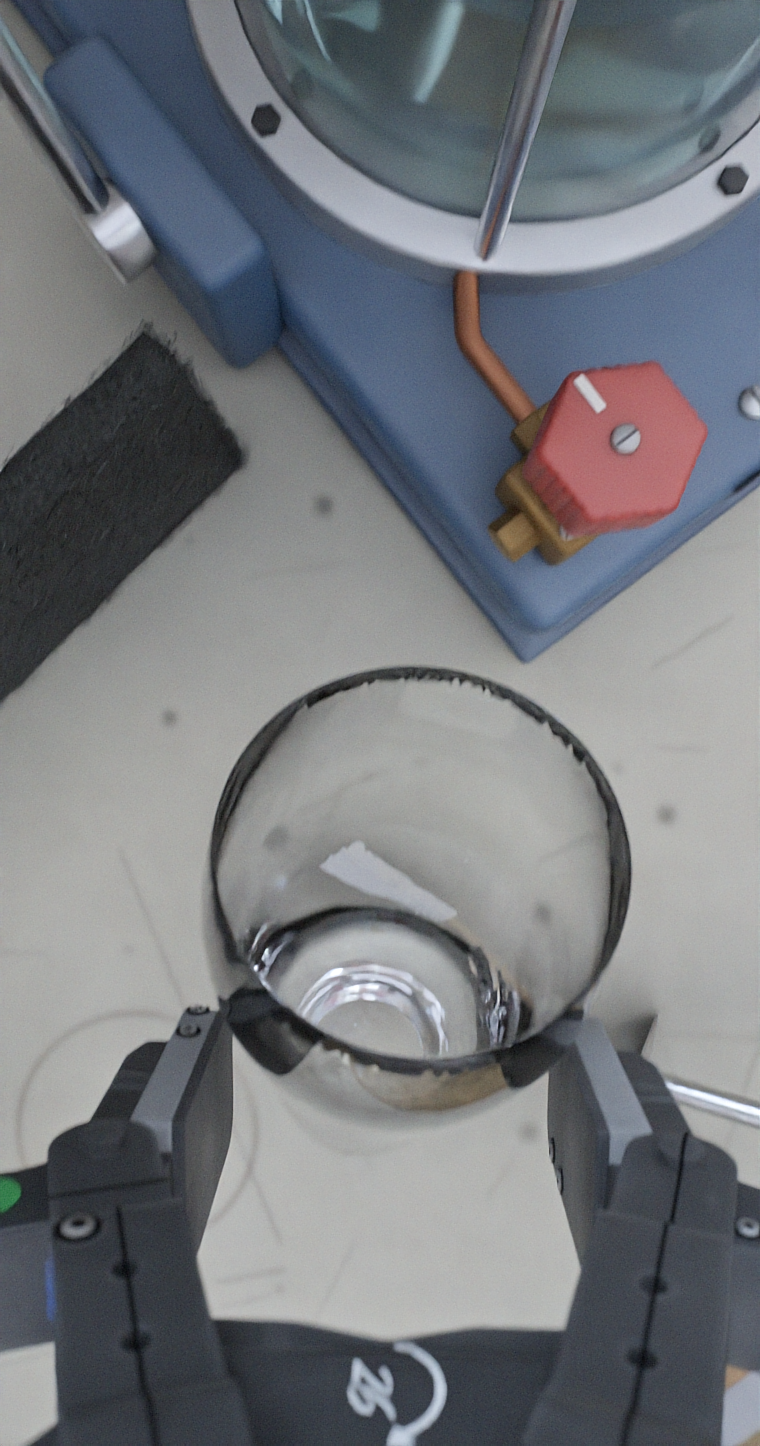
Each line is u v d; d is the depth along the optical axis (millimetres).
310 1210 289
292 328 264
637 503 202
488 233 226
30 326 283
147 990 288
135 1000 288
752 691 285
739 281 253
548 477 206
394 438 256
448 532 267
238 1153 289
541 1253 289
